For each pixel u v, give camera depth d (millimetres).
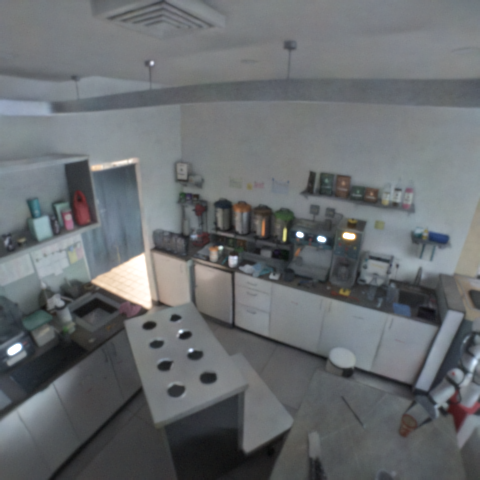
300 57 1814
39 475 1752
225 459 1757
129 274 4747
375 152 2639
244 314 3352
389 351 2607
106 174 2829
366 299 2639
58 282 2505
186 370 1548
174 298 3729
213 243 3793
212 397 1388
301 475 1242
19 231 2097
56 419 1797
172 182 3727
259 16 884
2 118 1848
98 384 2091
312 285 2873
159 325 1897
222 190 3654
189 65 2141
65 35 1035
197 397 1385
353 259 2715
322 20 897
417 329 2396
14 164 1733
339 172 2880
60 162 1926
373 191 2641
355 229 2644
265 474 1973
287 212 3172
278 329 3183
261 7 810
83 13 836
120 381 2315
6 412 1473
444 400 1312
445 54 1493
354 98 1117
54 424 1790
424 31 941
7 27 962
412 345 2470
